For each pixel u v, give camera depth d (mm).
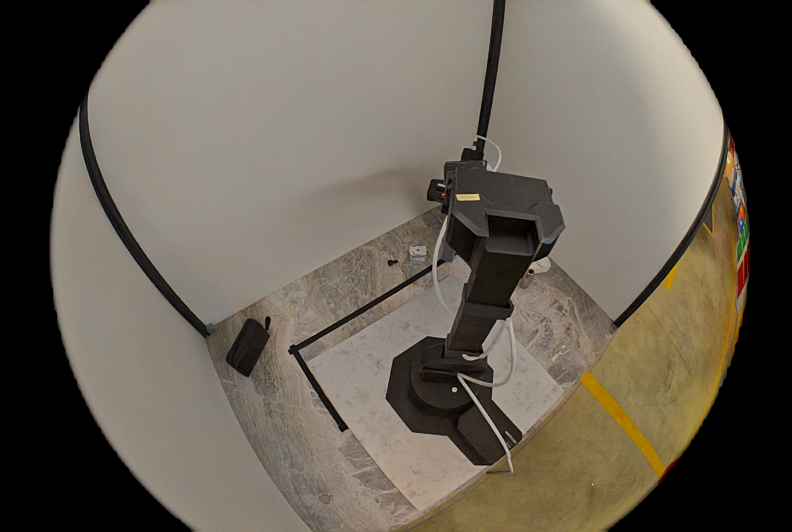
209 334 624
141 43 186
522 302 704
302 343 635
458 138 756
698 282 1591
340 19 382
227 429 425
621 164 485
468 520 867
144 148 314
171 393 307
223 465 306
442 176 822
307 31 369
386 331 650
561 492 888
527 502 890
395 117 596
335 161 584
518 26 507
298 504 402
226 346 615
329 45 408
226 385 555
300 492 422
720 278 1585
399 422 527
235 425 476
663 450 805
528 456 1055
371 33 432
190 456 237
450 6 461
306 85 438
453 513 900
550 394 548
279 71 392
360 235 778
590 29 369
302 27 358
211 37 279
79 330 130
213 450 314
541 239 222
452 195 250
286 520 322
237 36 306
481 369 436
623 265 577
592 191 582
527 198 254
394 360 601
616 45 343
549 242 221
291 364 603
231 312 659
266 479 410
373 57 470
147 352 299
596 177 557
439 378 481
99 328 186
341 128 540
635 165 455
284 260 670
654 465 754
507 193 257
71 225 161
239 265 593
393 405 541
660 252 469
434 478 451
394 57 493
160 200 388
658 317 1448
